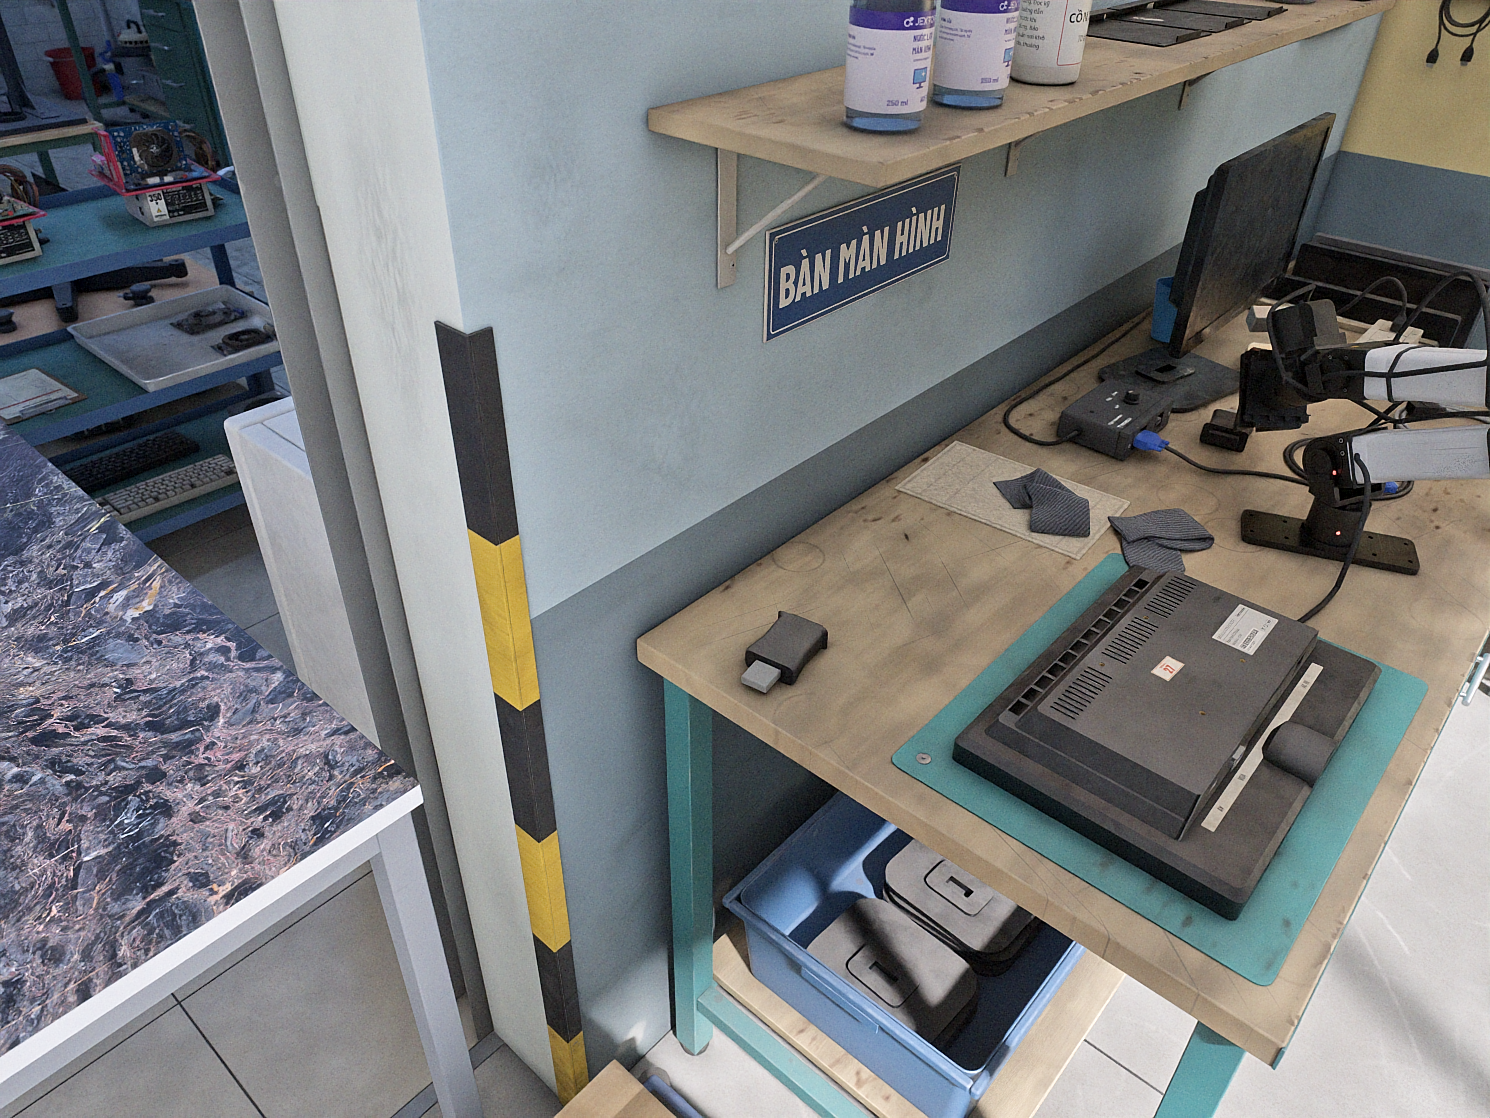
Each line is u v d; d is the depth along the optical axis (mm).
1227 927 865
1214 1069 871
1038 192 1467
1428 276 2352
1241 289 1683
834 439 1316
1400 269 2383
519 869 1258
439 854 1371
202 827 915
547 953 1304
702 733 1227
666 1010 1599
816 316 1176
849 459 1363
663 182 928
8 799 936
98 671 1076
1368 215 2575
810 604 1212
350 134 825
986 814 958
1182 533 1320
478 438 883
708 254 1008
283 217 974
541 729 1095
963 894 1580
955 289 1398
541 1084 1560
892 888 1580
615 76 844
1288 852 929
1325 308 1267
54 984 791
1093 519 1366
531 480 949
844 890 1638
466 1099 1246
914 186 1222
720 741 1399
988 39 858
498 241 821
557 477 973
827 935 1510
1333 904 887
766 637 1119
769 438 1207
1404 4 2357
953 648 1152
